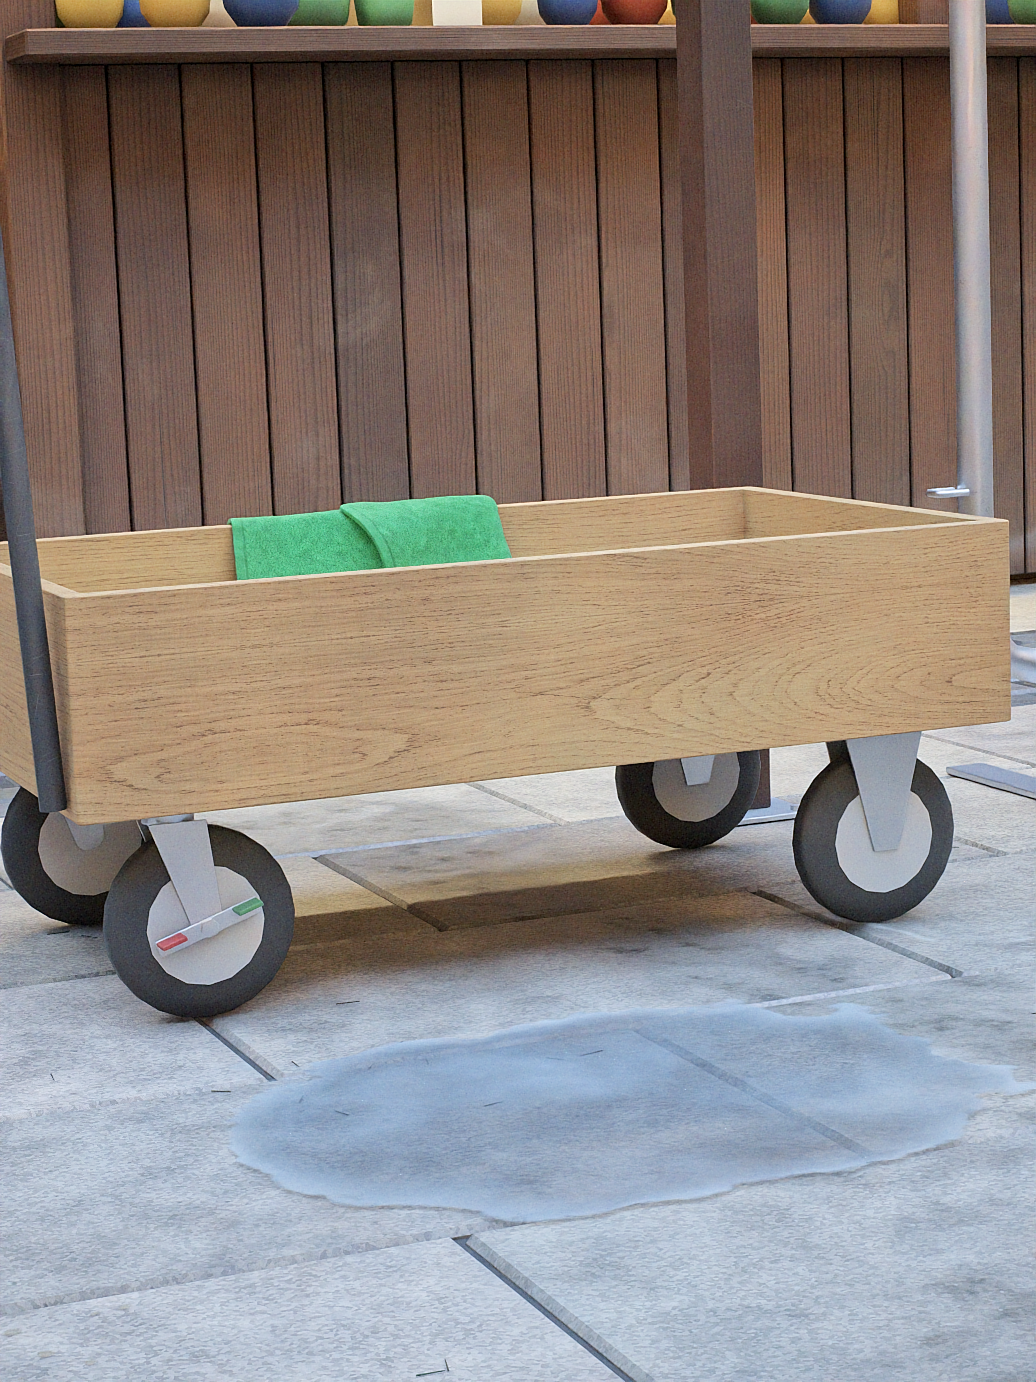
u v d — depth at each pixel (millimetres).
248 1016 2331
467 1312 1654
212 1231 1809
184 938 2270
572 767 2368
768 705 2433
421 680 2306
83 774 2206
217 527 2725
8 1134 2030
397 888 2787
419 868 2875
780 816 3040
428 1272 1722
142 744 2222
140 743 2221
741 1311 1639
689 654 2397
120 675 2208
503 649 2331
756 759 2921
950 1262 1704
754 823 3037
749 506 2927
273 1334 1630
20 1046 2264
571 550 2871
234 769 2254
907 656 2480
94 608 2193
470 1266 1730
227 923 2303
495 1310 1655
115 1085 2146
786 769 3340
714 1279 1692
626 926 2595
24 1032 2306
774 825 3022
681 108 2992
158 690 2222
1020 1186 1836
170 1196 1881
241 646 2243
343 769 2290
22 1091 2139
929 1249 1728
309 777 2279
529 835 3019
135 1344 1622
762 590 2417
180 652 2225
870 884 2542
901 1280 1678
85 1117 2065
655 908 2662
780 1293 1665
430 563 2785
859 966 2418
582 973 2431
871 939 2522
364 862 2914
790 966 2427
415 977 2438
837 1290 1666
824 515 2781
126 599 2202
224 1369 1581
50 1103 2105
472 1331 1624
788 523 2851
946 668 2497
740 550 2404
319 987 2416
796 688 2441
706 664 2405
